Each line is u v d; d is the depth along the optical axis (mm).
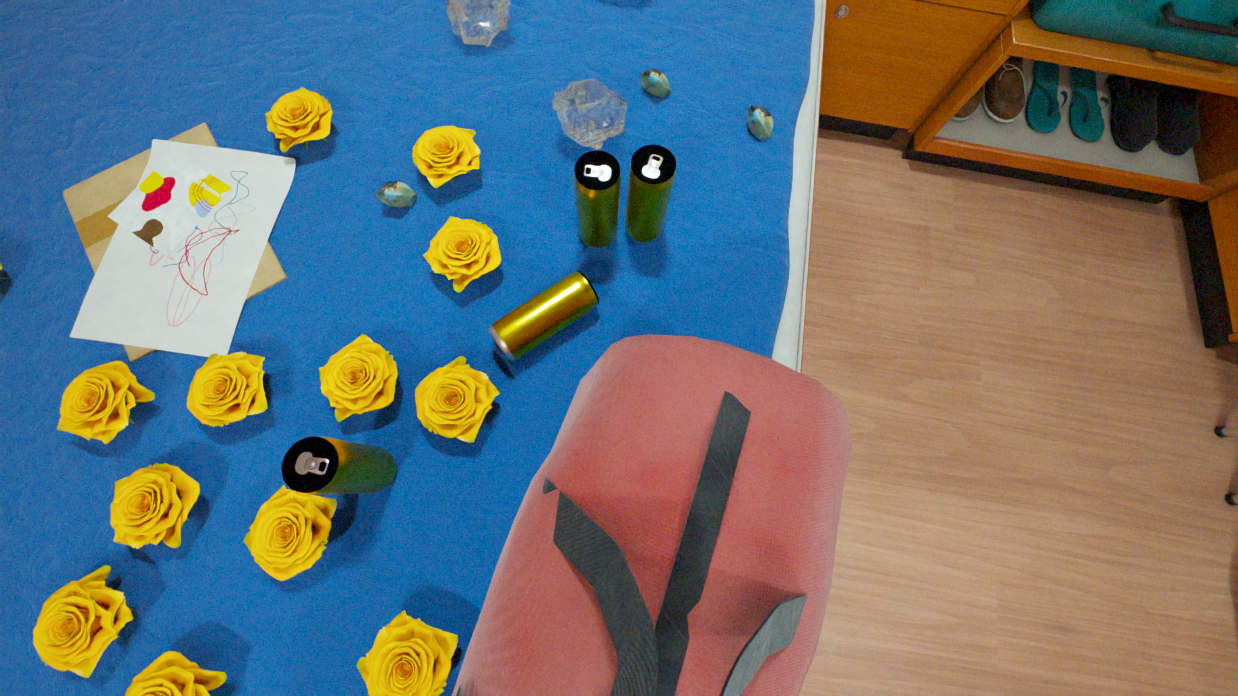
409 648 461
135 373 578
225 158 654
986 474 1175
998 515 1148
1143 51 1000
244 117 683
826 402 353
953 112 1185
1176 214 1395
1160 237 1372
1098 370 1255
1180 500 1167
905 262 1329
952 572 1111
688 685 276
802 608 305
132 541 495
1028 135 1326
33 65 701
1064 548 1131
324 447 433
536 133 686
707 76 721
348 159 667
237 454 555
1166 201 1406
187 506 506
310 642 504
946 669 1055
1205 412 1231
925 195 1390
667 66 724
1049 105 1340
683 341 362
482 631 349
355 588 520
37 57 706
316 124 651
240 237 626
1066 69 1396
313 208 645
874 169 1410
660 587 293
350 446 461
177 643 501
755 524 309
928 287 1310
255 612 511
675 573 294
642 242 635
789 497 319
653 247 640
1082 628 1084
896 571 1109
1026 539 1135
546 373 590
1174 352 1275
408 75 709
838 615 1081
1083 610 1094
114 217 630
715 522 306
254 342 592
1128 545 1136
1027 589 1104
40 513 532
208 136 668
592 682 280
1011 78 1300
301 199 648
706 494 311
